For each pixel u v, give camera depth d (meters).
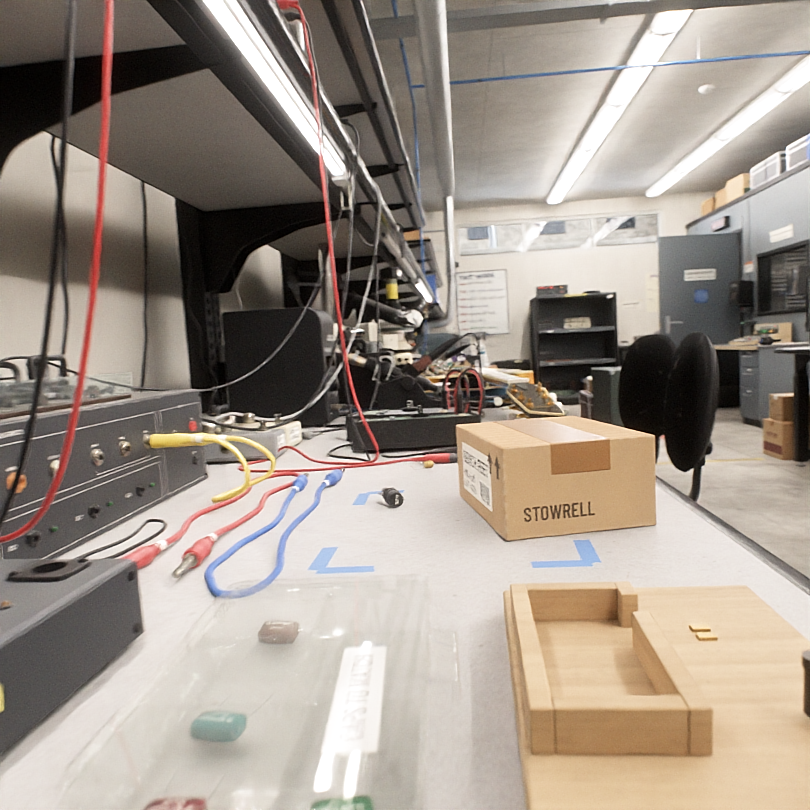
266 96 0.777
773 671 0.237
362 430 0.883
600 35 4.078
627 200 8.975
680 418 1.789
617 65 4.551
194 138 0.926
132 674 0.294
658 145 6.562
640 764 0.190
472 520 0.522
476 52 4.230
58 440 0.489
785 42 4.295
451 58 4.300
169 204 1.541
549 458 0.460
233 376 1.244
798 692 0.222
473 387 1.689
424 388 1.435
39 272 1.045
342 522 0.540
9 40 0.612
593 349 9.181
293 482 0.667
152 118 0.839
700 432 1.706
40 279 1.047
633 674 0.242
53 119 0.665
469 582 0.386
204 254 1.396
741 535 0.445
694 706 0.191
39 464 0.465
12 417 0.465
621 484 0.470
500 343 9.324
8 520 0.430
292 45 0.672
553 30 3.980
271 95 0.790
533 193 8.430
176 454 0.690
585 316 9.147
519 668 0.246
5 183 0.972
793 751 0.191
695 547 0.423
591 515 0.468
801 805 0.168
